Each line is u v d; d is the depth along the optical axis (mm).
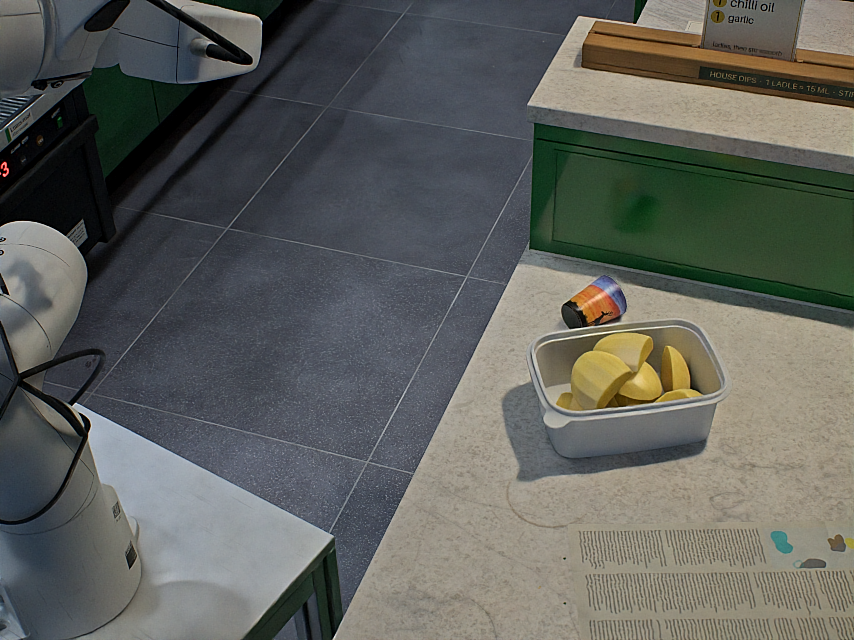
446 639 1011
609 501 1124
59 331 1047
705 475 1147
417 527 1104
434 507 1122
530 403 1226
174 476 1361
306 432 2354
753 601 1034
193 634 1198
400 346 2543
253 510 1320
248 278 2731
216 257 2794
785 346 1286
